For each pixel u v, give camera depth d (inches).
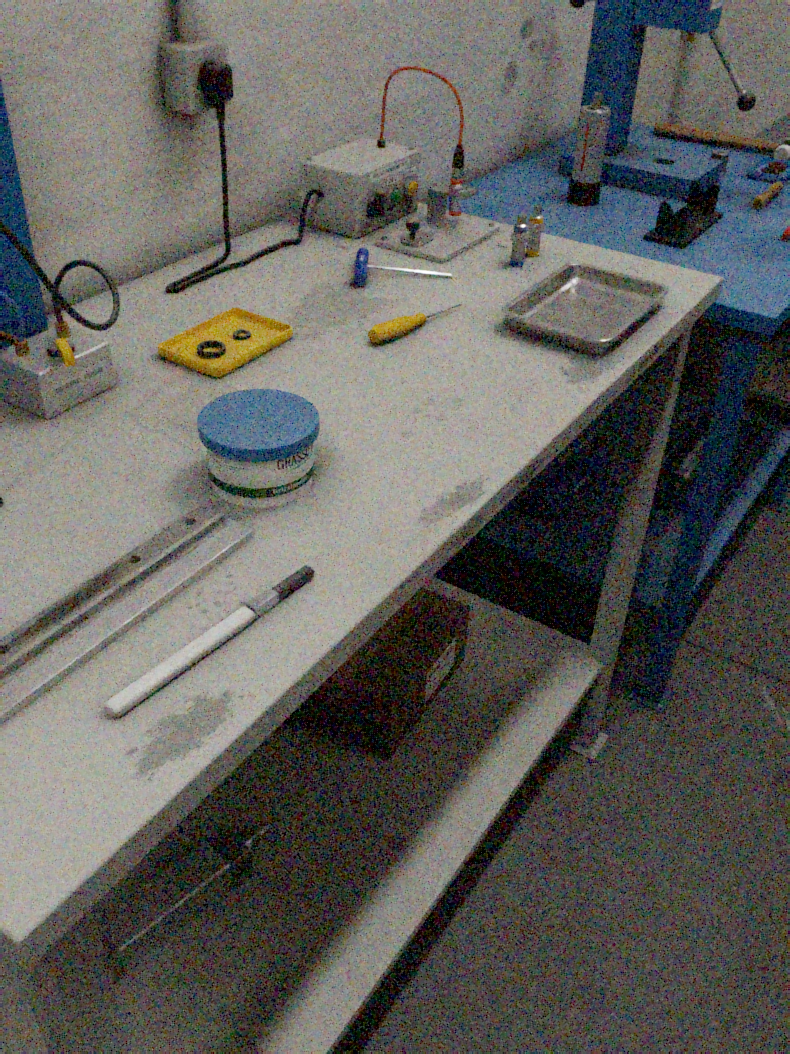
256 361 41.69
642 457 56.37
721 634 81.50
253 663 27.07
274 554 31.02
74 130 42.93
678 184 70.60
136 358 41.55
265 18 50.20
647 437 55.56
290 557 30.93
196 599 29.16
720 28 99.01
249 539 31.58
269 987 47.12
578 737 70.69
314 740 59.63
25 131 40.93
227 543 30.89
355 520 32.64
